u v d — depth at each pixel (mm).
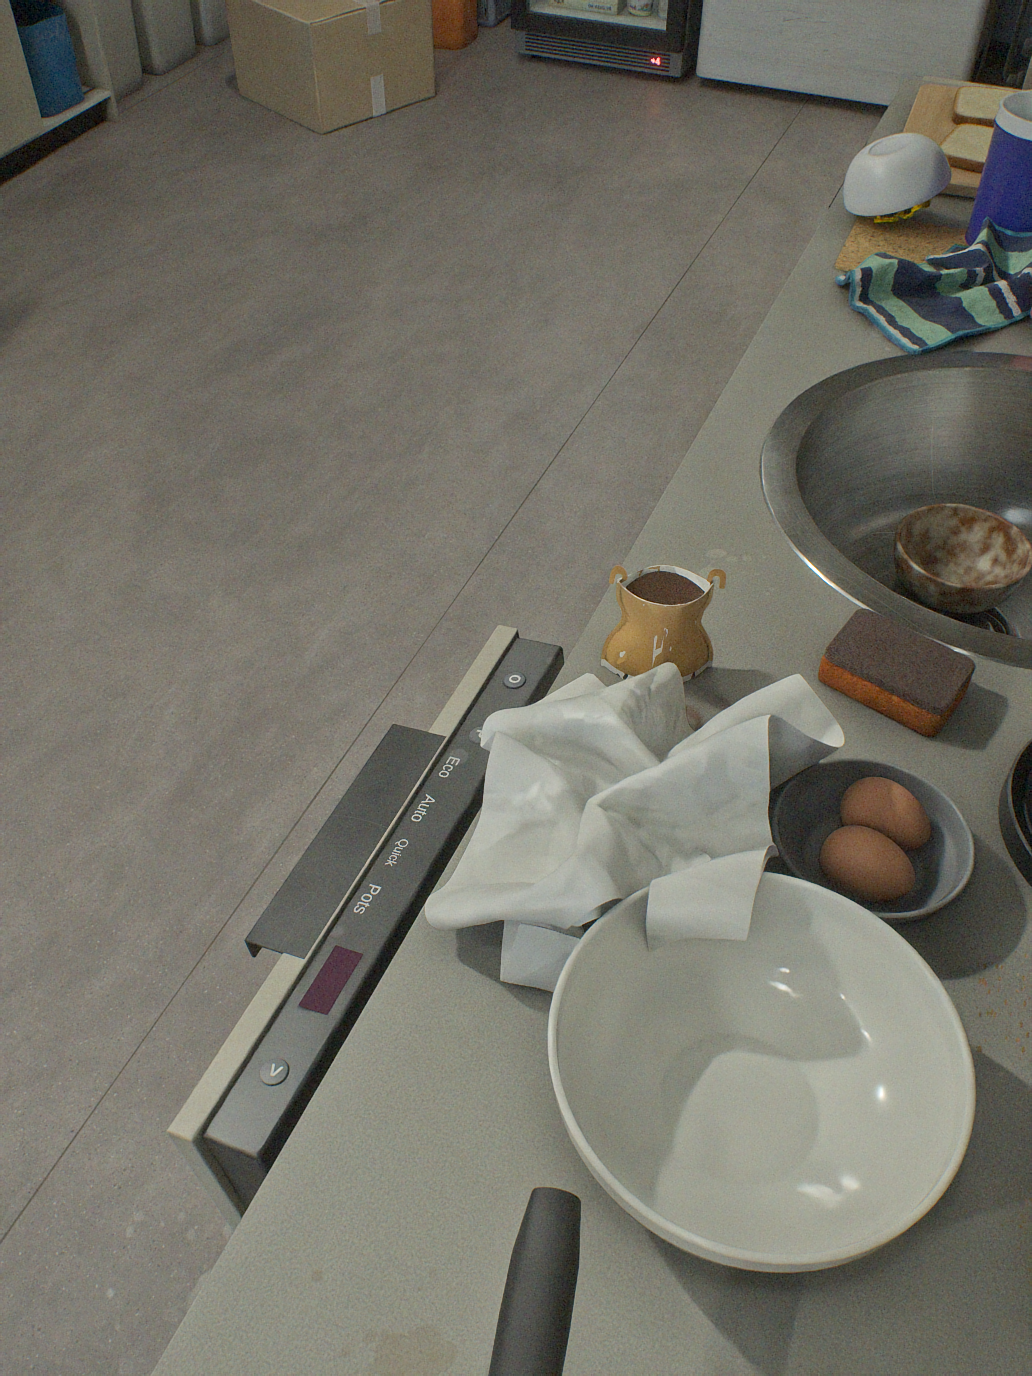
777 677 869
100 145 3721
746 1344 567
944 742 826
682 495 1018
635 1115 629
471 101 3953
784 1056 658
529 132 3777
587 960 636
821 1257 518
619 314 2999
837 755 818
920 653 843
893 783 743
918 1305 578
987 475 1216
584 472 2546
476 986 698
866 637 854
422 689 2109
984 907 734
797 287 1263
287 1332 571
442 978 701
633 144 3710
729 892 636
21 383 2792
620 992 662
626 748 752
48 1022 1670
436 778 841
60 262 3198
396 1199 614
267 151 3685
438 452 2597
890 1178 593
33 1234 1474
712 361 2846
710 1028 668
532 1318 493
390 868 788
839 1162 612
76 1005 1688
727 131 3776
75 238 3293
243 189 3501
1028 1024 680
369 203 3435
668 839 712
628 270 3155
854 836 714
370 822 815
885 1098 626
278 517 2444
